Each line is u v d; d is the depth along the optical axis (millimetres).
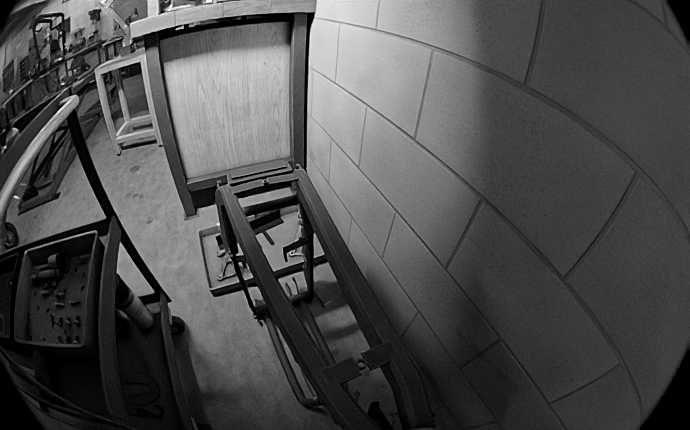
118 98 2509
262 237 1100
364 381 691
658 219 141
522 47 280
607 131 202
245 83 960
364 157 775
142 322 546
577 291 269
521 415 348
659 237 138
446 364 598
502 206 391
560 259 299
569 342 274
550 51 242
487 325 454
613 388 156
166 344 524
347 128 828
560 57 232
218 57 846
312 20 865
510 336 398
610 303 211
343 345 784
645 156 153
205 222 1133
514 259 382
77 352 224
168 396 443
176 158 955
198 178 1082
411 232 647
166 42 711
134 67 3310
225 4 672
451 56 405
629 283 183
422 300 658
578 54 205
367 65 643
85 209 1074
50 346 181
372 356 240
